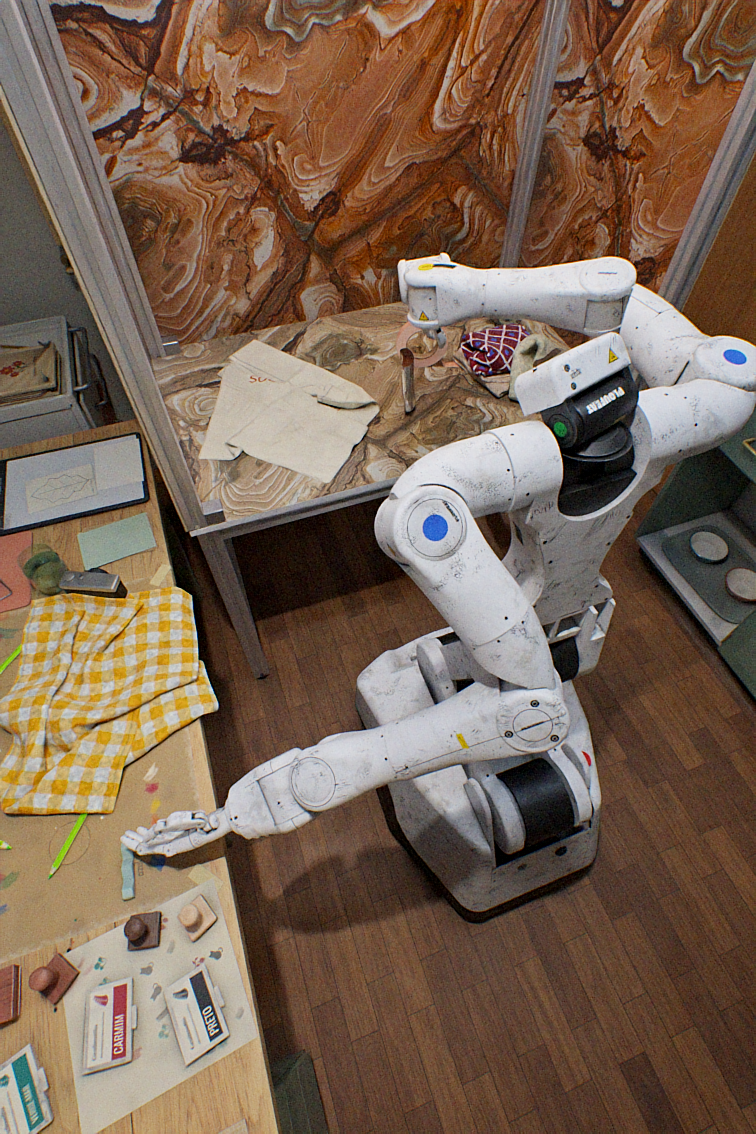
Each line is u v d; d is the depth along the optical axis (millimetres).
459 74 1308
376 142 1358
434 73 1290
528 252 1635
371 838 1585
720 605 1908
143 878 867
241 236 1417
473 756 719
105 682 1040
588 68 1246
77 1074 738
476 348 1440
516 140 1463
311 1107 1081
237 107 1217
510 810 1188
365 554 2147
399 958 1427
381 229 1522
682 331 820
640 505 2288
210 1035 749
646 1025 1352
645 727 1766
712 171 998
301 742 1739
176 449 1030
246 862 1550
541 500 696
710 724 1772
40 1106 710
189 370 1517
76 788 919
